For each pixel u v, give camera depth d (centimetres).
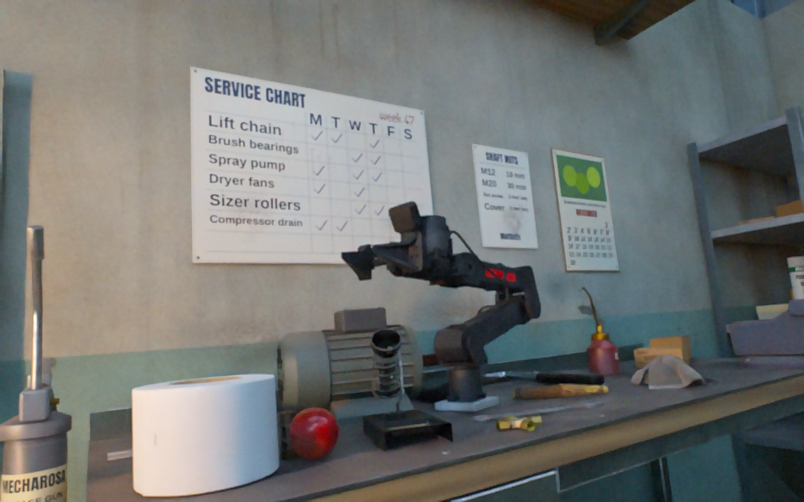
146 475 51.0
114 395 92.9
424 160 137.3
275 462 57.3
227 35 114.7
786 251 246.1
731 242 219.1
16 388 85.7
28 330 87.7
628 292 175.9
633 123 193.7
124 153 99.9
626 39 200.7
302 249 115.4
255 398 55.1
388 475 53.5
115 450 77.8
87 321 92.4
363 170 126.9
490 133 153.0
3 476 54.7
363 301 122.3
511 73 162.1
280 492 49.7
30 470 54.6
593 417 75.5
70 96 96.5
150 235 100.2
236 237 108.1
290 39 122.9
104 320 93.9
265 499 47.8
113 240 96.7
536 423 72.0
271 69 119.1
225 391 52.7
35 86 93.8
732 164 227.7
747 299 218.8
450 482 57.6
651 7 179.4
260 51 118.4
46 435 55.6
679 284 193.1
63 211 93.1
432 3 149.1
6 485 54.3
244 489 51.6
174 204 103.4
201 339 102.2
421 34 144.9
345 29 131.7
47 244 91.0
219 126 109.8
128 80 102.4
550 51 174.2
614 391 100.2
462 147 146.3
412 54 142.0
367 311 95.0
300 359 86.8
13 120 91.2
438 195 139.0
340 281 120.0
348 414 87.1
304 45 124.7
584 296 163.6
